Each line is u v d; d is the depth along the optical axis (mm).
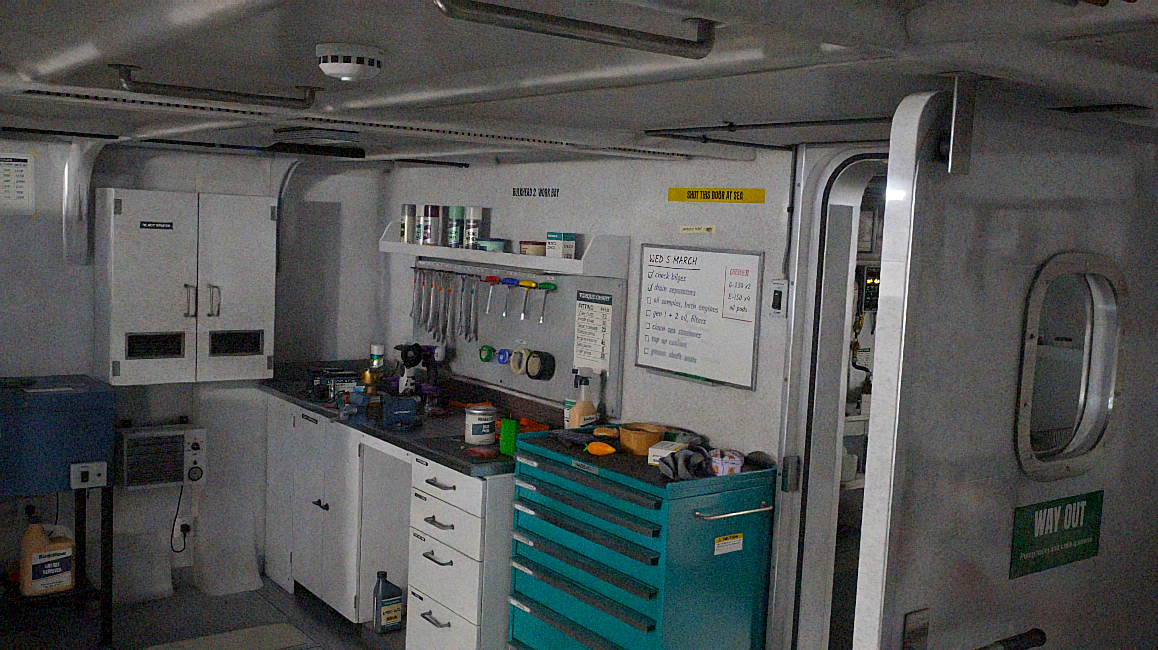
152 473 4680
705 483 3082
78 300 4519
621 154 3458
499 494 3606
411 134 3010
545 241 4248
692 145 3184
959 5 1154
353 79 1709
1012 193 1836
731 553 3174
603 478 3245
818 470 3219
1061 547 2048
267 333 4711
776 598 3261
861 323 7428
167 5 1351
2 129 3638
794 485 3233
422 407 4166
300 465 4753
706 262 3522
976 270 1798
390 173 5262
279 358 5059
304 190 5044
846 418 6808
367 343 5315
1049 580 2039
